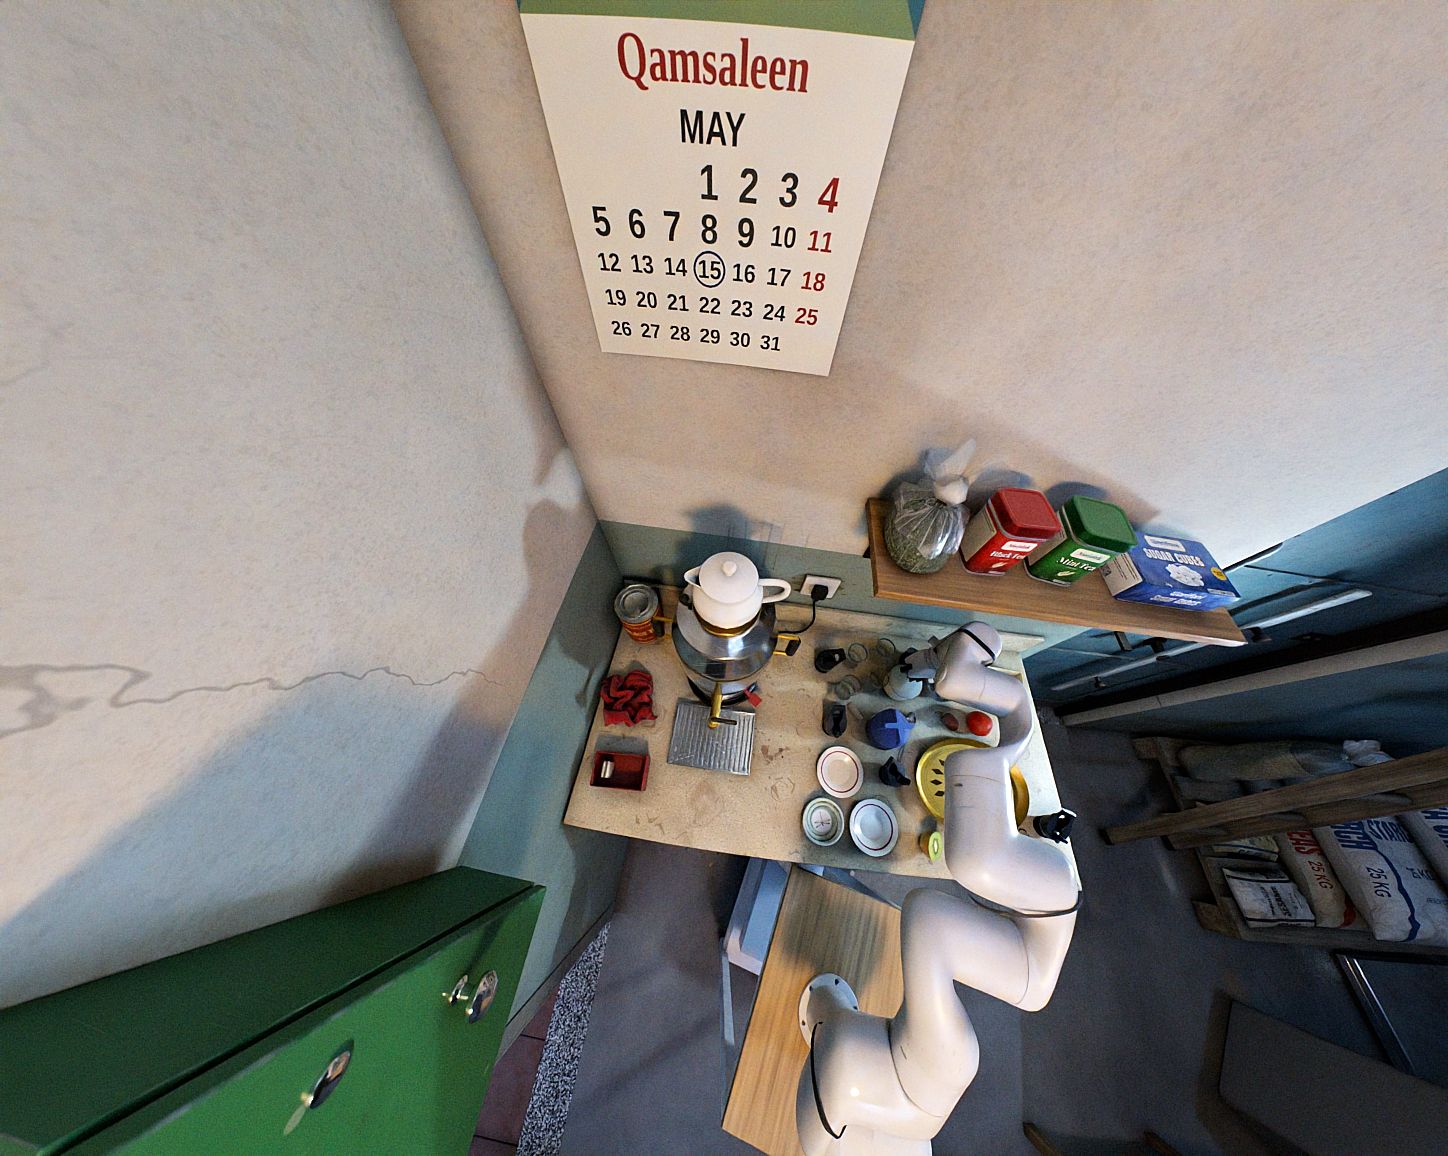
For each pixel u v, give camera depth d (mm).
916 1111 341
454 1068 279
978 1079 1078
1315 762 1133
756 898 1161
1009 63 219
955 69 225
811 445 531
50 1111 106
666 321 401
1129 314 327
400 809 344
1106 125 233
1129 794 1586
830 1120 355
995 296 336
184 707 187
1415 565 634
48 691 142
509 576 488
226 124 168
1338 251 261
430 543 350
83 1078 118
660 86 248
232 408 192
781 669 960
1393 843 1127
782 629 1024
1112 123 232
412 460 316
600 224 327
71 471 142
